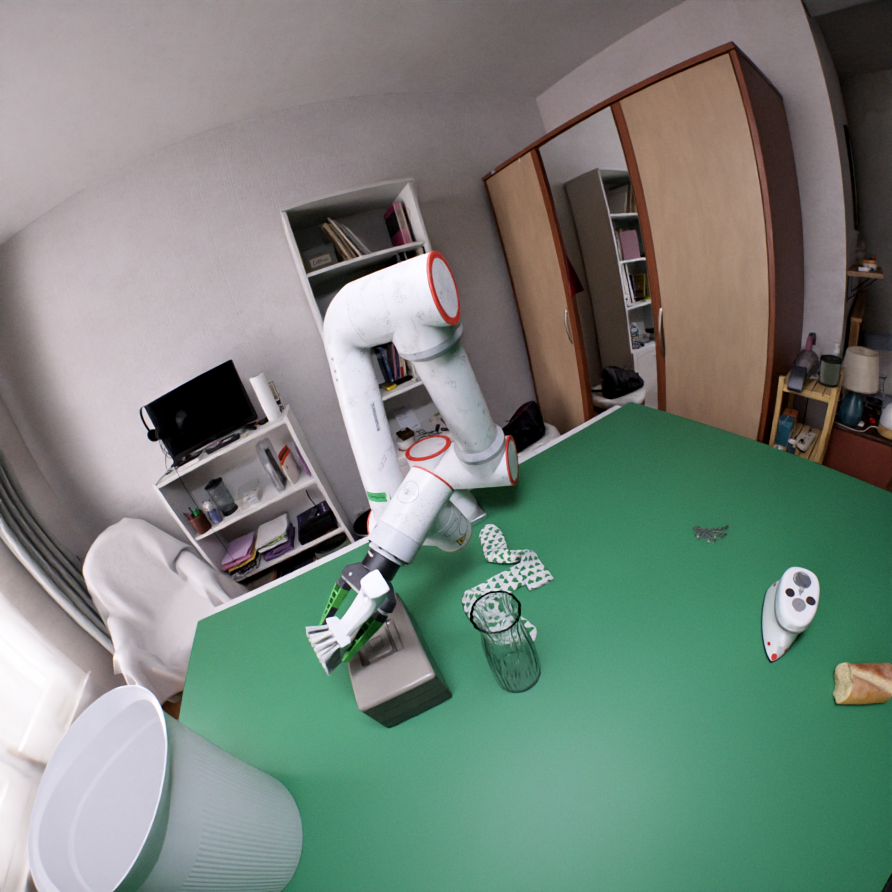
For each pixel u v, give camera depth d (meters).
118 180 0.794
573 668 0.453
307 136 1.159
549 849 0.222
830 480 0.531
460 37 0.860
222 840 0.159
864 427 0.796
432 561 0.771
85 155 0.557
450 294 0.473
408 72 1.069
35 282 0.722
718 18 0.481
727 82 0.433
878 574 0.307
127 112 0.526
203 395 1.219
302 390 1.618
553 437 1.770
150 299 1.100
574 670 0.449
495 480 0.725
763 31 0.377
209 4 0.314
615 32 0.820
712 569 0.510
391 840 0.260
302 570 0.854
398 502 0.484
